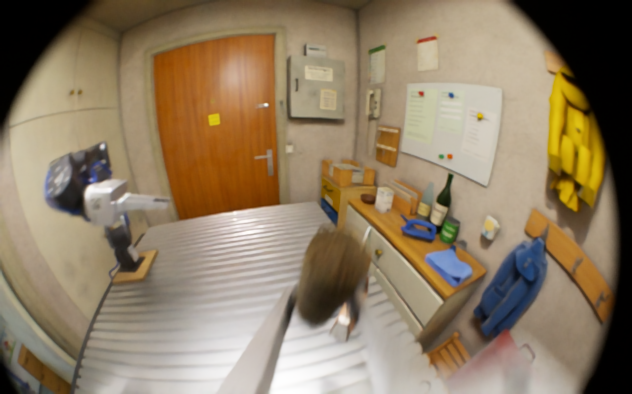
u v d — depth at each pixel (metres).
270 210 0.845
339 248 0.079
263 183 1.453
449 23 0.258
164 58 0.666
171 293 0.454
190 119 1.017
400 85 0.769
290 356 0.340
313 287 0.087
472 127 0.470
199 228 0.730
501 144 0.374
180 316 0.388
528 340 0.298
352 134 1.382
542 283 0.251
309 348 0.344
